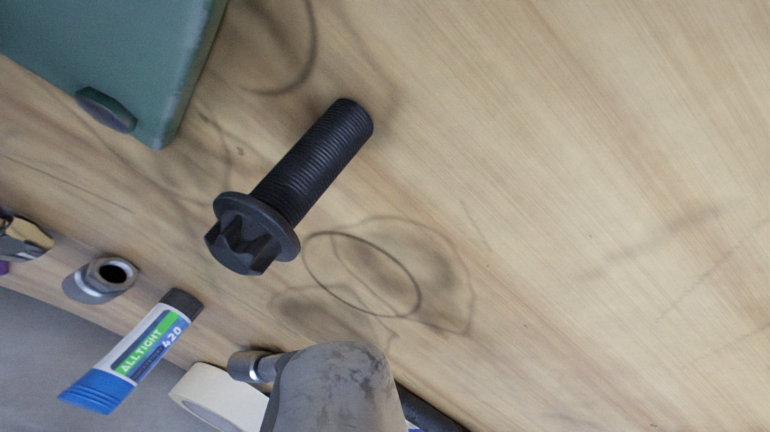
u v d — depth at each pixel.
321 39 0.166
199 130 0.225
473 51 0.152
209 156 0.239
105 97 0.207
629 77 0.143
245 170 0.238
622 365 0.267
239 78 0.192
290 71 0.181
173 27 0.168
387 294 0.289
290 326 0.375
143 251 0.354
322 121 0.175
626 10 0.130
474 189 0.199
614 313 0.233
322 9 0.157
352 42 0.163
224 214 0.152
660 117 0.150
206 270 0.345
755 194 0.160
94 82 0.204
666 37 0.132
